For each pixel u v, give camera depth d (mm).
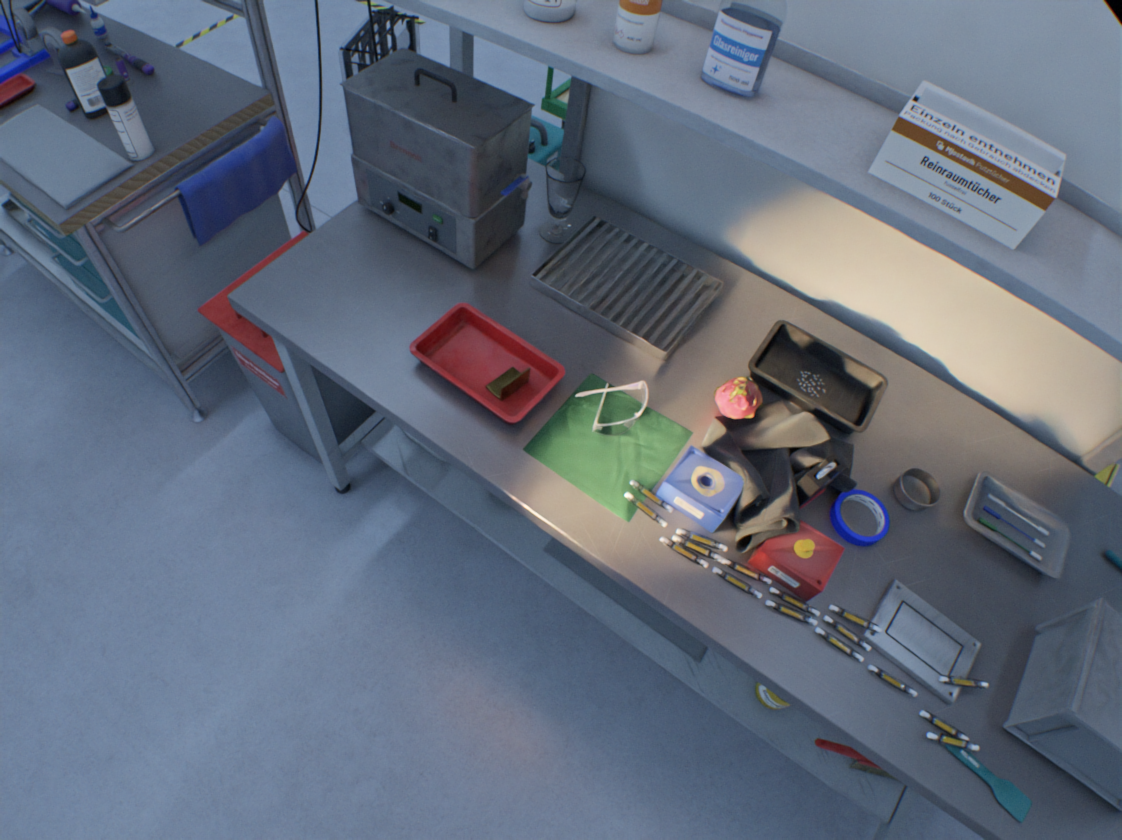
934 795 868
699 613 998
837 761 1530
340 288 1318
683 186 1369
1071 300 736
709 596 1012
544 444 1143
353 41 2733
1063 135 843
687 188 1366
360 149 1285
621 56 961
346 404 1981
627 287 1335
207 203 1622
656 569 1033
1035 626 990
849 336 1290
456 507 1855
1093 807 838
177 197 1686
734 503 1035
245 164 1635
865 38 943
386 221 1420
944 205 801
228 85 1690
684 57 968
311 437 1956
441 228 1300
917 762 886
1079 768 849
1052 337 1062
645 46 958
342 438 2091
